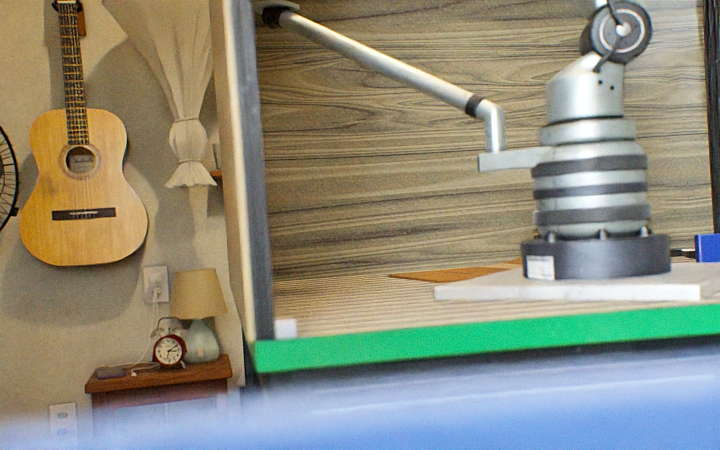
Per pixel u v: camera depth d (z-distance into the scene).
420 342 0.847
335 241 1.618
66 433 0.173
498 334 0.859
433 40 1.648
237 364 2.974
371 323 0.898
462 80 1.657
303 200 1.609
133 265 2.915
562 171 1.063
